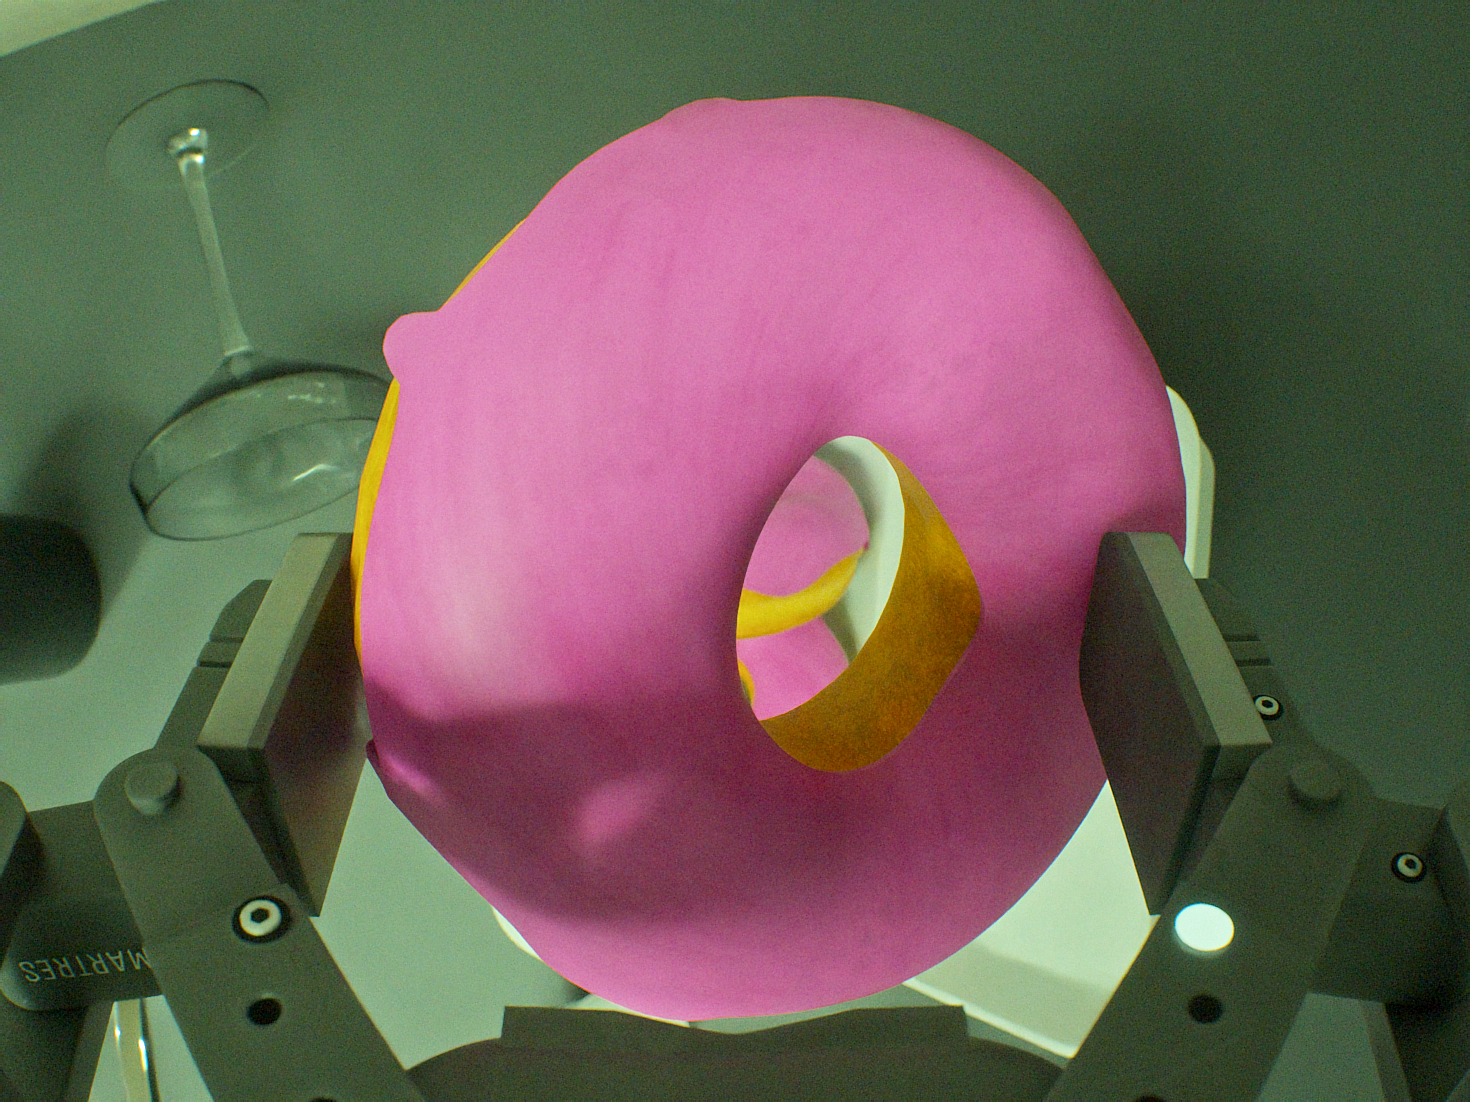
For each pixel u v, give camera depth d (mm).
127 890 83
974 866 139
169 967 72
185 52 503
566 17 502
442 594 106
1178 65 500
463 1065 74
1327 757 97
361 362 498
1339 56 500
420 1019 491
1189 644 113
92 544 497
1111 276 498
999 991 400
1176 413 359
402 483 107
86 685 496
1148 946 75
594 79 501
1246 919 77
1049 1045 363
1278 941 75
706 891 121
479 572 106
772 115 115
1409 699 493
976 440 125
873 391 121
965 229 116
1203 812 104
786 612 415
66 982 92
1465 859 86
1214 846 89
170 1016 492
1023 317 120
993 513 131
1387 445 495
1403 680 493
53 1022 92
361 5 503
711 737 118
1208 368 497
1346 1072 488
